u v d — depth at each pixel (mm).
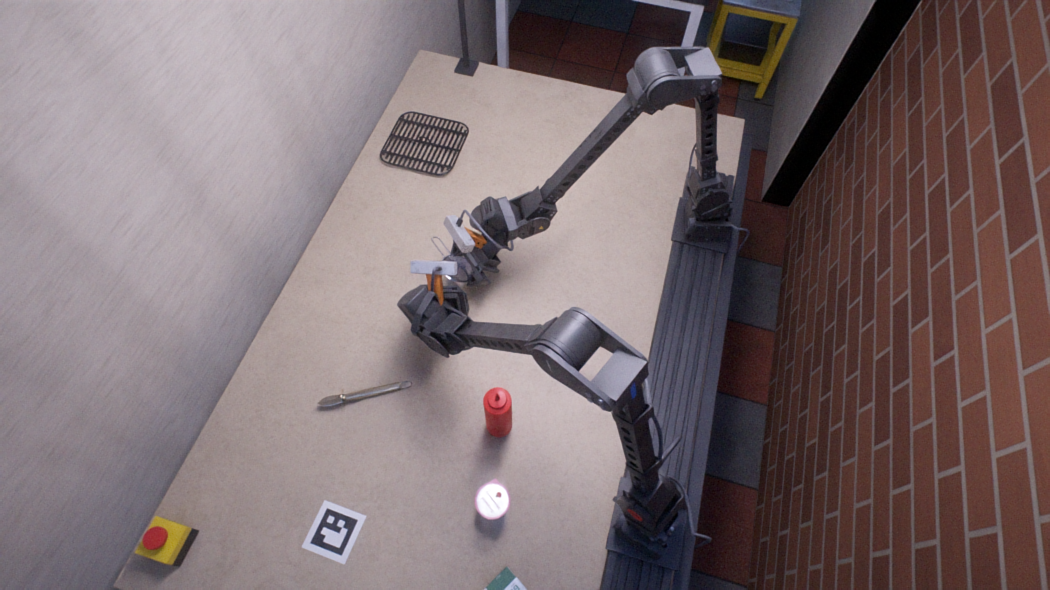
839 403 1567
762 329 2312
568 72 3001
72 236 988
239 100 1294
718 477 2034
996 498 922
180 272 1257
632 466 936
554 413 1308
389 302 1437
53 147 916
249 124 1346
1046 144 1029
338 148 1763
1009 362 975
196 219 1262
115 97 998
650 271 1491
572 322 788
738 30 2796
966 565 947
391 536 1180
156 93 1076
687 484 1239
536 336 810
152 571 1143
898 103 1715
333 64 1617
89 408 1118
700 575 1883
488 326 1006
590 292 1459
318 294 1445
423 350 1377
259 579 1140
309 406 1308
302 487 1224
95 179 1002
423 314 1182
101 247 1049
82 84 935
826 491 1504
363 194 1596
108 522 1245
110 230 1058
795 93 2510
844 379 1576
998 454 943
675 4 2112
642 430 850
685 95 1045
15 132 856
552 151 1681
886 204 1611
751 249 2493
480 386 1336
